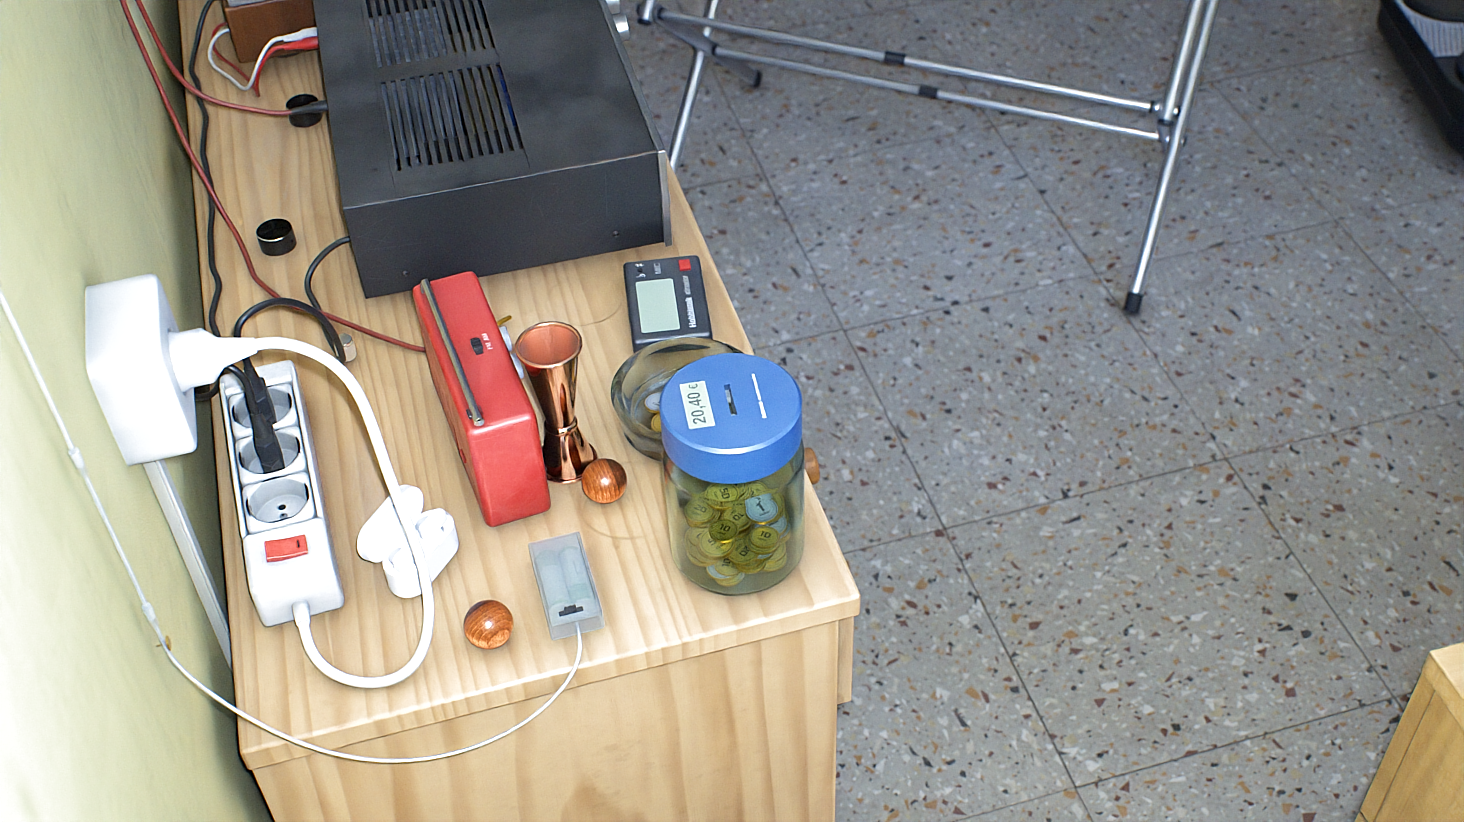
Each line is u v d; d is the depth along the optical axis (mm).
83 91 1073
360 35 1394
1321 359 2276
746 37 2917
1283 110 2702
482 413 1063
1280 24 2887
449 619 1069
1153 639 1944
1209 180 2574
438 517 1090
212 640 1087
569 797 1155
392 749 1059
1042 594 1998
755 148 2677
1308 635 1940
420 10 1420
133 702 818
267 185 1416
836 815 1790
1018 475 2140
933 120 2715
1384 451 2147
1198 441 2172
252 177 1425
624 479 1126
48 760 649
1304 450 2154
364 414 995
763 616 1062
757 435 981
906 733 1863
